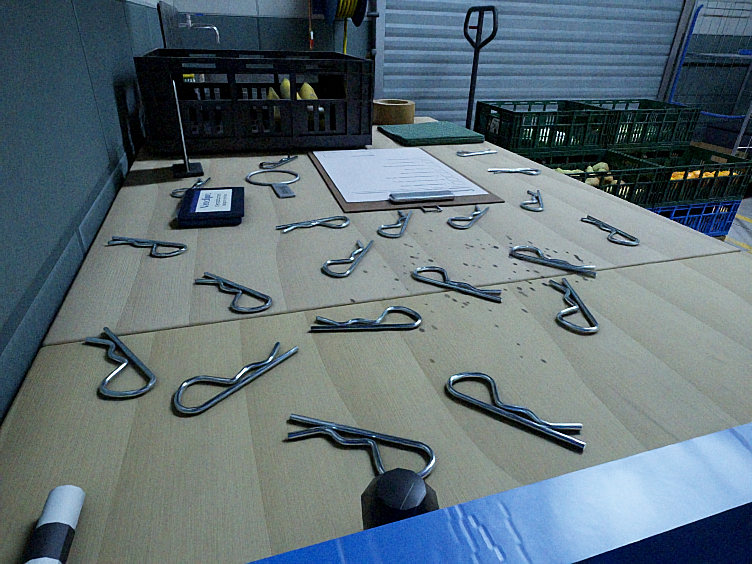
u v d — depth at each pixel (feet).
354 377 1.058
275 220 1.889
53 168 1.443
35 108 1.360
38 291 1.237
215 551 0.701
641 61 11.759
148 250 1.607
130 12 3.367
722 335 1.256
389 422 0.941
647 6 11.163
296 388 1.020
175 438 0.888
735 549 0.222
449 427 0.934
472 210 2.068
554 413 0.978
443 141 3.216
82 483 0.796
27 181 1.240
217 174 2.434
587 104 8.701
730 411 1.000
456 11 9.910
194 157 2.723
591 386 1.057
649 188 7.465
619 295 1.432
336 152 2.881
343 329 1.215
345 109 2.913
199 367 1.072
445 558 0.175
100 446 0.866
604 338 1.226
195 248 1.633
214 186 2.255
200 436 0.894
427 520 0.188
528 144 8.091
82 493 0.745
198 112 2.686
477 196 2.214
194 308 1.292
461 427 0.935
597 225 1.953
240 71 2.626
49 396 0.975
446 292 1.414
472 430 0.929
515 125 7.719
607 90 11.811
